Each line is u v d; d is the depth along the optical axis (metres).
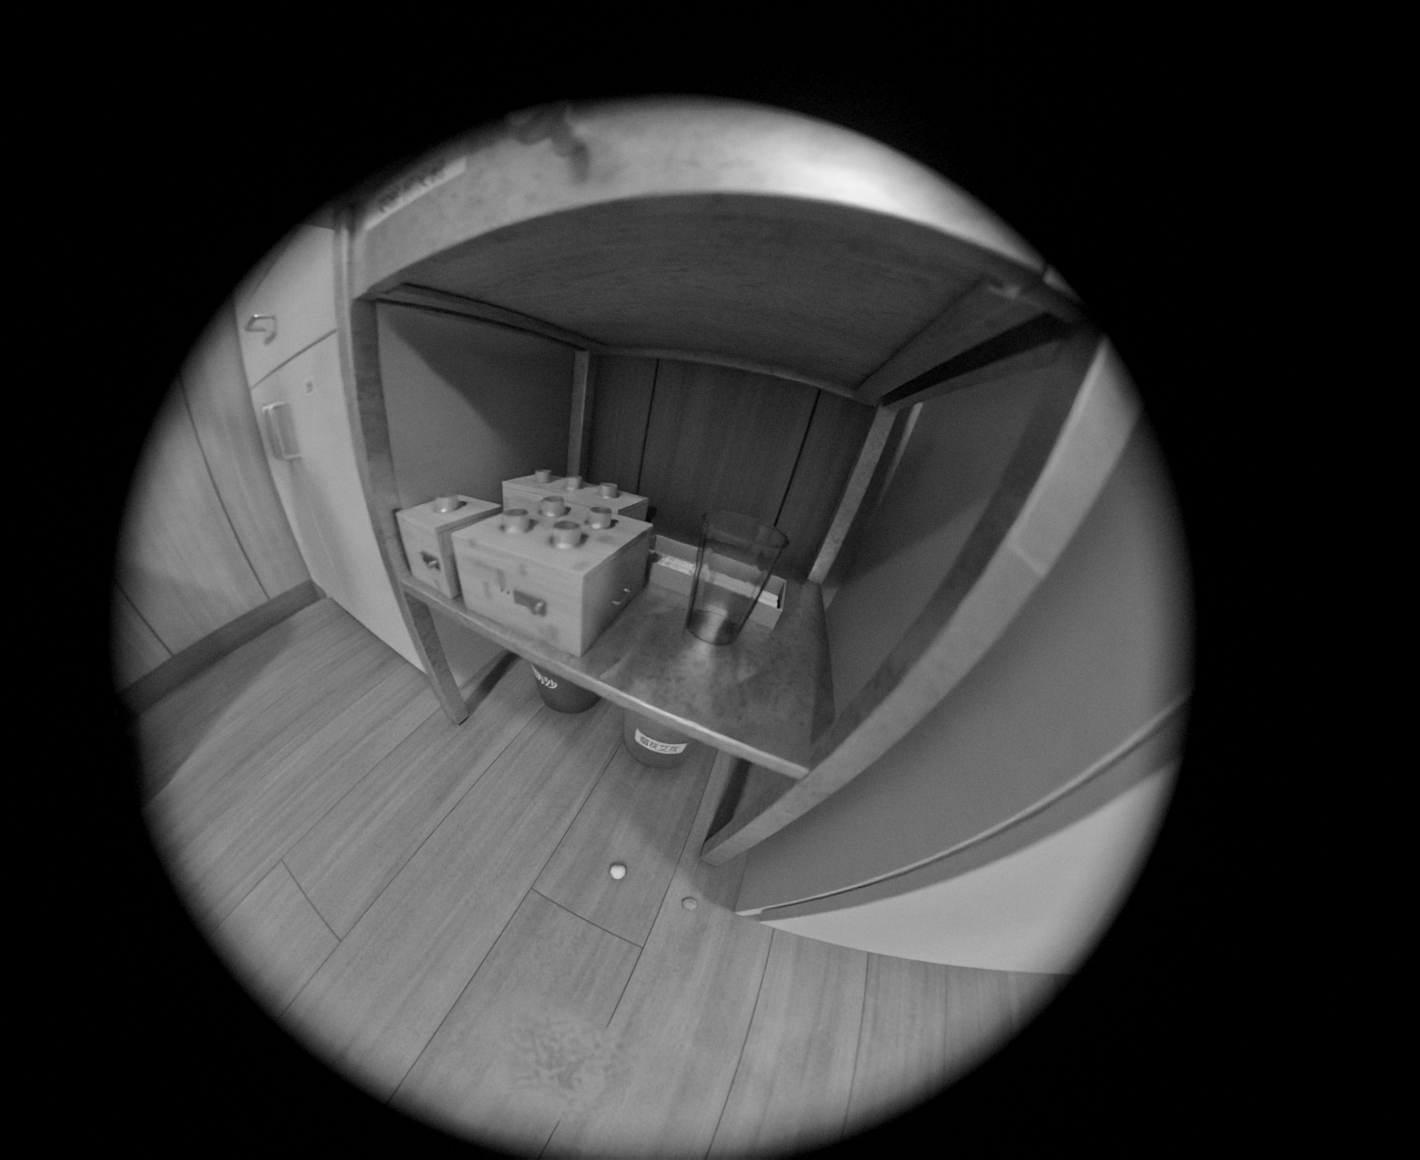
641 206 0.076
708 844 0.407
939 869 0.123
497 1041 0.187
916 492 0.324
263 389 0.290
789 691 0.287
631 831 0.444
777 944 0.322
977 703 0.151
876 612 0.364
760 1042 0.216
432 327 0.255
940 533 0.252
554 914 0.327
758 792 0.527
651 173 0.061
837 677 0.422
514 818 0.423
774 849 0.360
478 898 0.319
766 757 0.227
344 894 0.258
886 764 0.228
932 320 0.106
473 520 0.296
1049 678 0.101
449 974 0.233
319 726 0.434
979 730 0.142
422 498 0.374
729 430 0.494
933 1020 0.201
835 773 0.202
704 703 0.260
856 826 0.226
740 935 0.333
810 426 0.437
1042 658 0.109
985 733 0.136
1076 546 0.095
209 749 0.300
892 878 0.155
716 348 0.334
